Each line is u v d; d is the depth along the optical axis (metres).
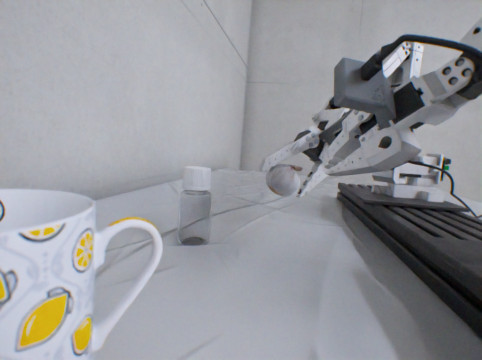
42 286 0.095
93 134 0.460
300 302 0.218
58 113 0.388
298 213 0.522
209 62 0.986
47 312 0.098
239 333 0.177
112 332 0.168
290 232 0.401
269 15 1.589
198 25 0.855
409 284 0.261
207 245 0.326
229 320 0.189
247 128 1.668
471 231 0.308
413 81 0.232
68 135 0.409
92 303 0.126
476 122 1.455
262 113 1.645
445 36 1.444
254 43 1.617
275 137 1.644
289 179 0.388
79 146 0.432
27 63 0.335
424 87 0.226
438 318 0.207
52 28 0.364
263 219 0.461
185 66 0.792
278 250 0.327
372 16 1.497
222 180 0.885
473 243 0.243
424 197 0.475
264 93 1.633
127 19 0.517
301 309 0.208
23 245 0.089
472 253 0.216
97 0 0.437
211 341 0.167
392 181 0.473
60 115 0.391
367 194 0.496
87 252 0.116
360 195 0.478
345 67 0.215
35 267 0.093
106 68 0.475
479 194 1.482
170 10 0.674
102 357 0.148
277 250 0.327
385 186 0.514
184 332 0.174
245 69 1.587
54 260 0.098
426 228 0.313
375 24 1.498
